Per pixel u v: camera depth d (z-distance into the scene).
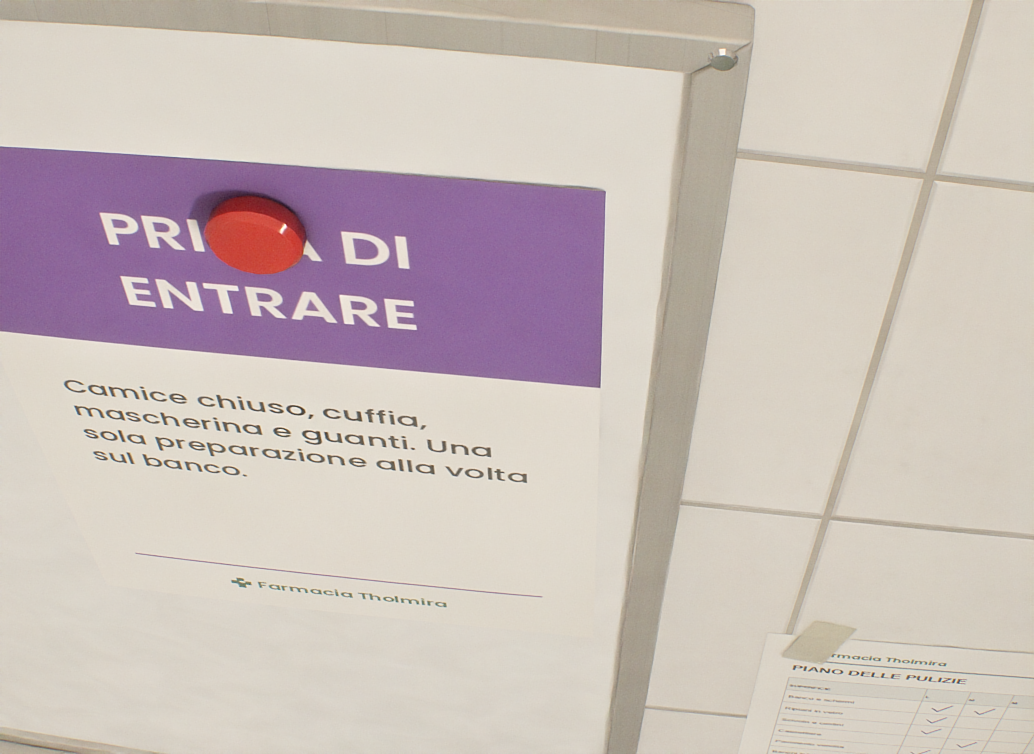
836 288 0.539
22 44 0.474
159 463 0.665
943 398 0.582
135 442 0.653
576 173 0.494
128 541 0.726
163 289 0.566
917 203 0.501
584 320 0.551
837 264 0.529
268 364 0.595
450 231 0.522
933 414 0.591
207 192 0.521
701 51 0.441
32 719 0.936
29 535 0.737
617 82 0.460
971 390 0.576
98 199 0.530
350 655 0.796
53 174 0.522
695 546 0.689
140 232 0.542
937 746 0.830
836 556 0.683
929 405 0.587
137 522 0.709
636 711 0.800
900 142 0.480
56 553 0.748
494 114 0.477
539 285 0.539
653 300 0.540
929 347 0.559
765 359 0.576
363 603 0.745
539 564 0.694
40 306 0.584
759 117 0.479
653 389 0.581
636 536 0.660
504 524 0.670
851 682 0.778
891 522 0.656
